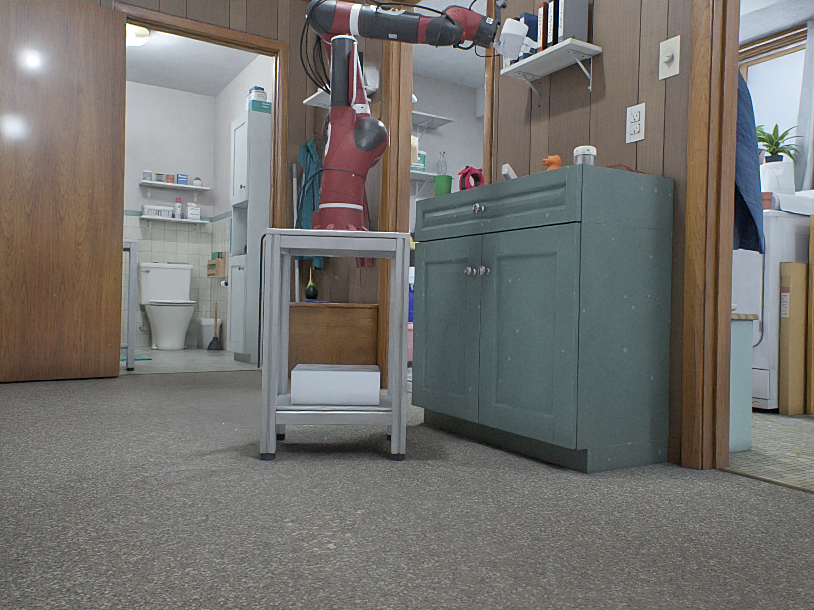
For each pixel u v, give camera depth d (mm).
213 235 6527
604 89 2262
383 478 1735
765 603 1064
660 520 1454
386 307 3527
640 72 2136
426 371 2450
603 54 2270
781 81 4188
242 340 4726
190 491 1587
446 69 5648
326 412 1916
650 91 2101
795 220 3097
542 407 1917
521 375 1991
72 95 3621
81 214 3649
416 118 5584
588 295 1836
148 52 5453
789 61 4151
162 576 1105
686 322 1955
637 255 1936
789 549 1307
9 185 3451
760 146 4288
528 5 2606
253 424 2448
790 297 2996
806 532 1411
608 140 2240
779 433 2543
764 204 3070
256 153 4763
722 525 1435
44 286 3547
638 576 1149
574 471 1860
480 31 2110
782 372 3017
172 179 6253
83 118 3653
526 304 1978
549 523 1411
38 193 3527
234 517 1404
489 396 2118
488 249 2139
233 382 3672
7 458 1885
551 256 1901
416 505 1511
